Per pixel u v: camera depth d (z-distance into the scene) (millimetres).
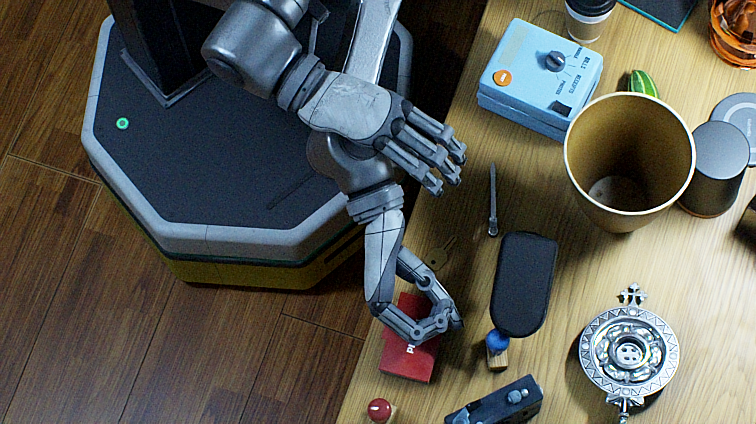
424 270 1698
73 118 2713
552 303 1764
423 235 1802
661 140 1730
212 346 2546
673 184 1723
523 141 1841
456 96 1867
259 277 2495
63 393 2525
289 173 2374
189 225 2350
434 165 1573
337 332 2546
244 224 2346
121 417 2506
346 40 1742
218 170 2381
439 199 1818
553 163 1829
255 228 2344
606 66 1874
